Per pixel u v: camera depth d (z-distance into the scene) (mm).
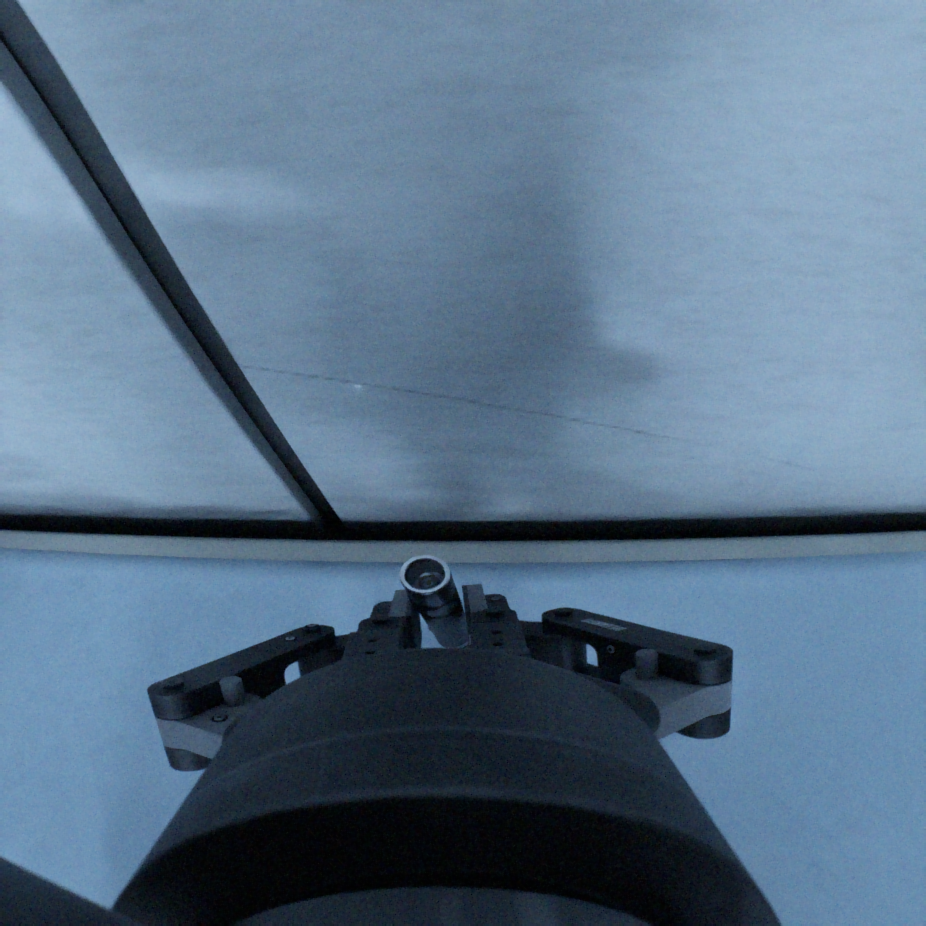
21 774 261
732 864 55
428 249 162
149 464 293
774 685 264
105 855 239
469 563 312
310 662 172
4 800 254
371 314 188
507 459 277
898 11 95
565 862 54
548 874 54
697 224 149
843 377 207
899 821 225
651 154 130
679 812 59
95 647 298
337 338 200
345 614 301
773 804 235
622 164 133
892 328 180
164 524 373
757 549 303
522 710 74
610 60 108
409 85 116
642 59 107
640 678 140
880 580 287
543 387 223
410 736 66
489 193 144
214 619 303
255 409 264
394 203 147
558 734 69
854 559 294
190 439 267
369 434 259
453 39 105
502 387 224
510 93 117
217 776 69
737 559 301
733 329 187
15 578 322
